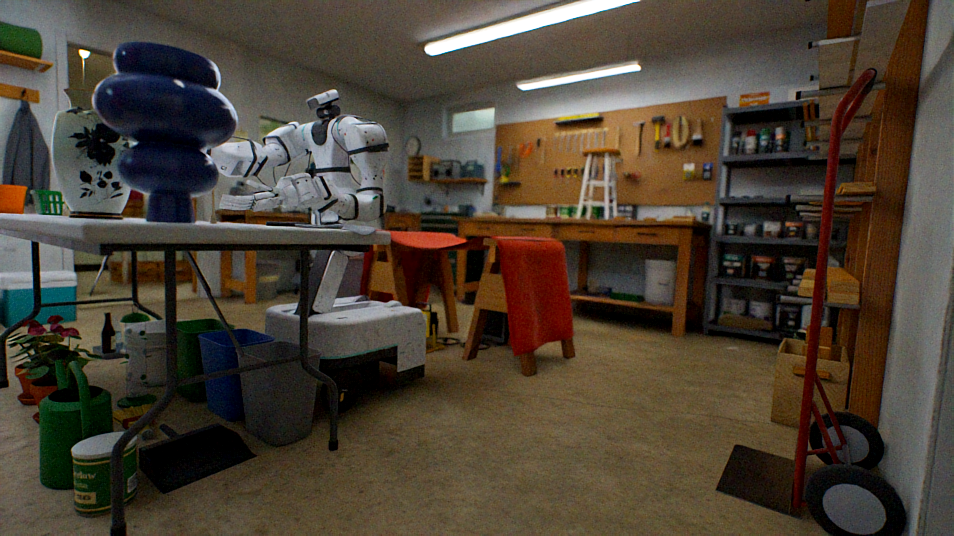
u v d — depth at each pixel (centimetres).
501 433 171.4
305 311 140.0
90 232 84.8
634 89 435.8
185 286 509.4
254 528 112.1
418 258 346.0
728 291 395.2
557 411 195.2
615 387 229.8
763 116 362.5
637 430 179.3
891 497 109.8
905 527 112.0
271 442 153.7
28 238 130.9
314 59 476.5
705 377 253.3
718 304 398.7
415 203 614.9
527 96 505.5
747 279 358.9
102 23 360.5
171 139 101.3
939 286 104.5
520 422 182.1
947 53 120.4
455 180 537.5
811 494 119.2
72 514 114.3
